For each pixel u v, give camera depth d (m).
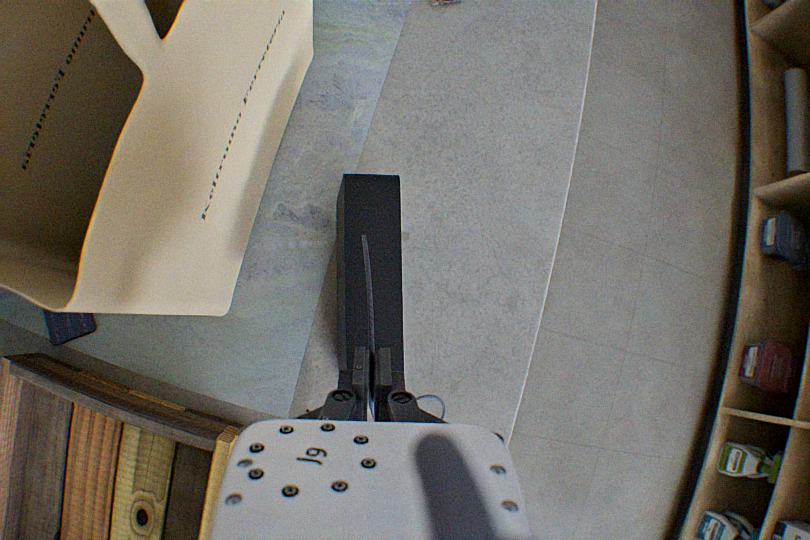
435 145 0.475
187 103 0.199
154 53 0.150
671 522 1.483
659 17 1.611
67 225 0.345
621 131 1.530
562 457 1.423
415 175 0.470
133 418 0.347
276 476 0.148
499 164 0.485
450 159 0.477
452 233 0.473
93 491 0.383
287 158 0.449
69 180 0.328
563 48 0.509
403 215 0.466
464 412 0.464
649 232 1.522
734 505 1.406
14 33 0.207
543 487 1.407
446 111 0.480
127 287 0.190
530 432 1.410
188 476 0.402
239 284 0.435
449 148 0.478
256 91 0.308
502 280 0.478
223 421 0.416
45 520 0.369
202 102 0.218
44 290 0.170
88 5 0.264
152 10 0.358
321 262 0.449
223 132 0.268
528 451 1.405
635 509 1.459
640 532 1.458
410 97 0.474
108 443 0.390
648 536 1.463
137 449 0.395
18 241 0.278
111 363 0.408
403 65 0.475
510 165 0.487
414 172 0.470
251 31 0.249
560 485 1.417
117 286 0.179
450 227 0.473
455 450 0.051
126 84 0.370
